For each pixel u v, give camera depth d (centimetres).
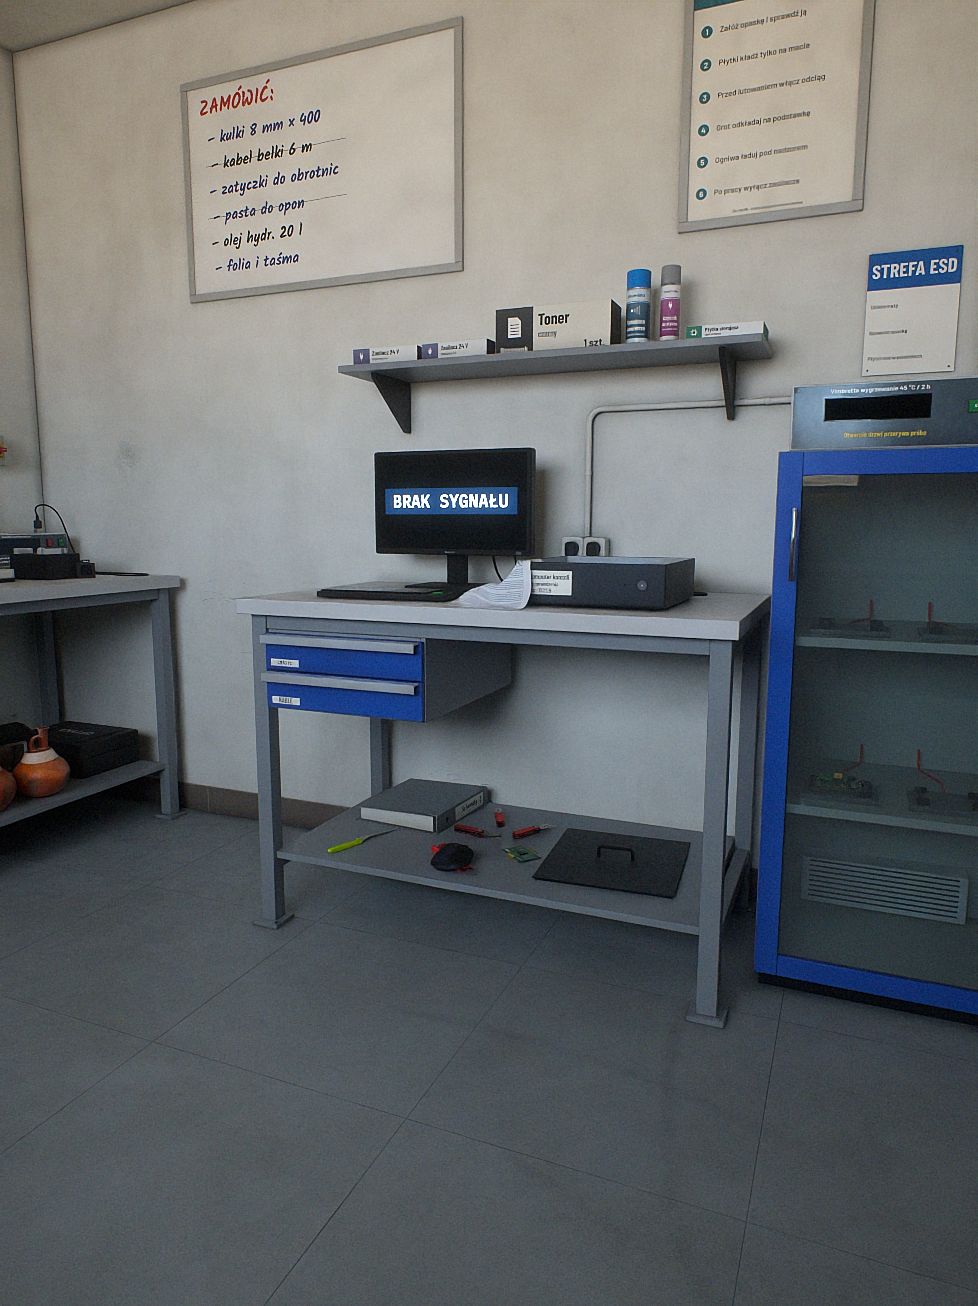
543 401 259.3
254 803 321.8
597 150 243.8
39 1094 168.2
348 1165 149.9
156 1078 173.1
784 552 189.6
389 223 270.5
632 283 228.9
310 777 310.8
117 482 328.0
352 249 276.6
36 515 325.6
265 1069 176.0
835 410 184.6
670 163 236.7
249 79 283.1
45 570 288.7
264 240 288.7
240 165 288.6
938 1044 184.8
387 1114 162.7
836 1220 138.3
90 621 342.7
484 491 245.8
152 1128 158.9
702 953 191.8
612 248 245.7
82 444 332.3
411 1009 197.6
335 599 221.7
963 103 209.1
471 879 217.9
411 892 259.7
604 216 245.4
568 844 239.1
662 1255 131.6
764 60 224.0
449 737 286.6
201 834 307.2
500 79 251.8
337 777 306.2
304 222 282.0
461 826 250.1
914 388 178.4
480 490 246.3
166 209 303.2
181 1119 161.3
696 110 231.8
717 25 227.2
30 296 332.9
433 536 254.0
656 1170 148.9
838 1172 148.5
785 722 194.2
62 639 350.0
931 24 209.6
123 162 307.8
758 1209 140.5
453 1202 141.8
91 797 347.8
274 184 284.5
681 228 236.7
